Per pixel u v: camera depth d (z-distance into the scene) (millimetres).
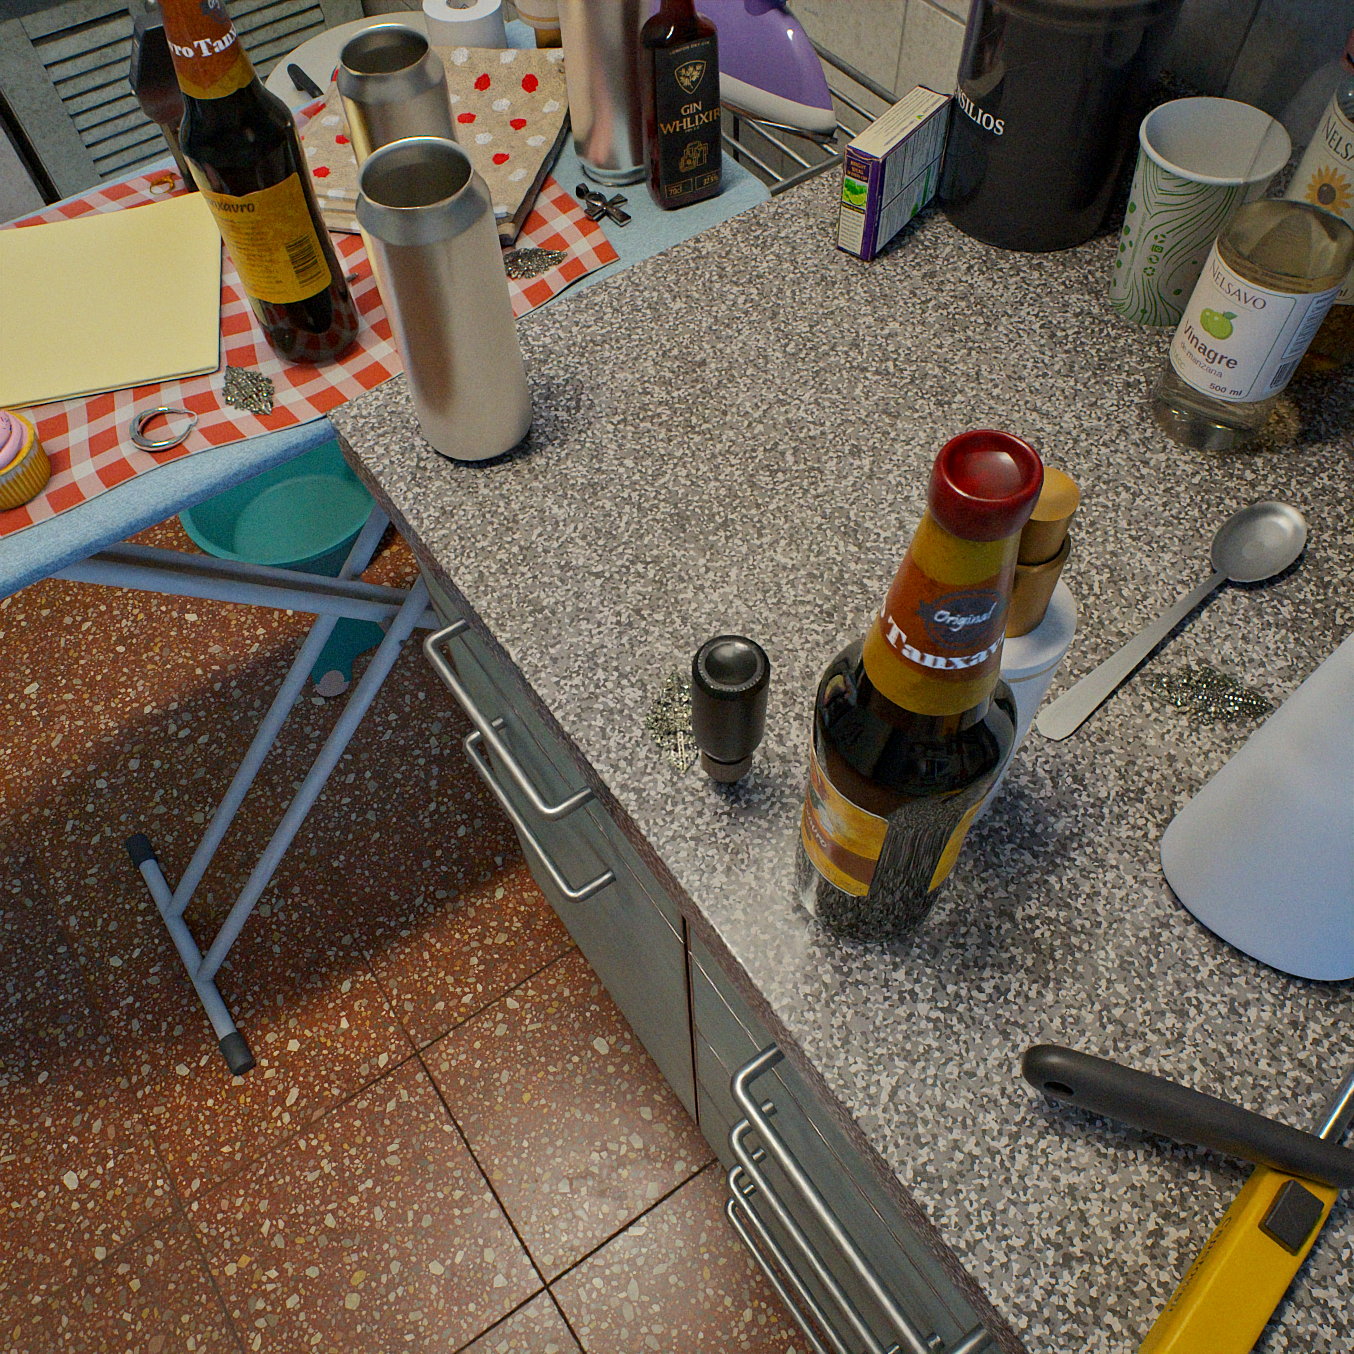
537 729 767
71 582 1790
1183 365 609
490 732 713
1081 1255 433
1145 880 511
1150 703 559
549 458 665
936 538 295
